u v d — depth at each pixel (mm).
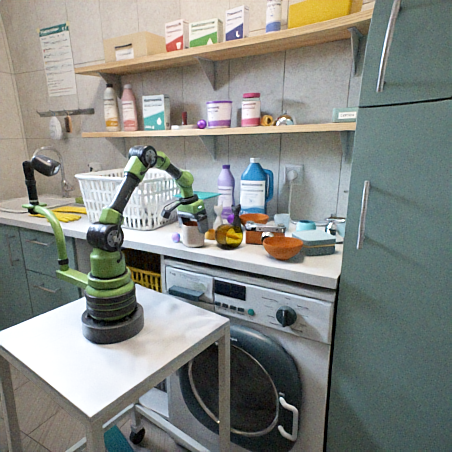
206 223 1235
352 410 1068
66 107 2235
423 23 772
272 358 1109
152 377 854
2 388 1072
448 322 876
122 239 982
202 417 1348
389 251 902
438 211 828
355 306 984
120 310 979
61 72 2176
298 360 1116
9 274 1987
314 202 1543
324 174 1492
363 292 963
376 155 865
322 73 1404
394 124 830
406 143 827
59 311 1165
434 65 775
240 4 1509
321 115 1442
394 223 881
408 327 925
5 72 2374
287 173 1563
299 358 1113
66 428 1677
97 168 2090
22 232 1809
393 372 975
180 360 929
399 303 921
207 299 1243
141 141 1980
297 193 1573
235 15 1413
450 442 954
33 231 1754
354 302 982
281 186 1605
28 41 2265
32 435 1652
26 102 2433
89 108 2124
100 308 969
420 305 897
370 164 876
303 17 1240
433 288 873
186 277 1271
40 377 858
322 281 991
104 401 769
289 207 1572
